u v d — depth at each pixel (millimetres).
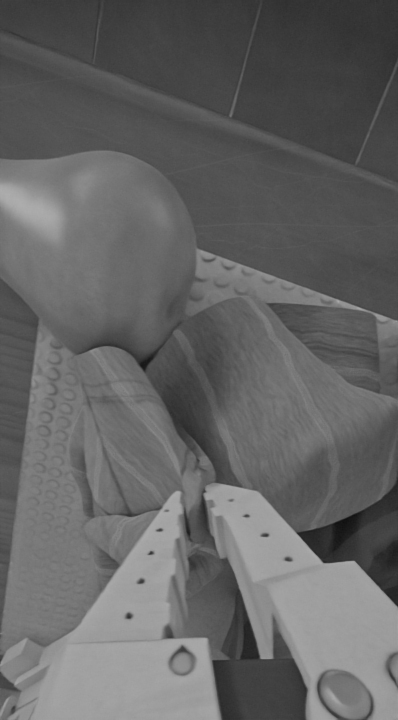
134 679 51
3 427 187
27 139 134
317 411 119
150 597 72
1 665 252
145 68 706
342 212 143
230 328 128
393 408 120
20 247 103
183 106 130
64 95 128
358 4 663
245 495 100
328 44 687
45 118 131
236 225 145
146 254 97
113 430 128
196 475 106
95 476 152
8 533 220
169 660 53
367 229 145
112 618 69
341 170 137
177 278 108
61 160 98
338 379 128
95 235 91
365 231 146
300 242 148
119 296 99
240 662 54
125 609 71
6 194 103
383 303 158
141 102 129
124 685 51
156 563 82
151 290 104
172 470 116
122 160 93
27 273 106
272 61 699
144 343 118
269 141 134
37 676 246
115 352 106
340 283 154
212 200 142
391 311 159
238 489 104
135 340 115
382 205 142
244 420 121
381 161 766
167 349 131
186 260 107
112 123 131
